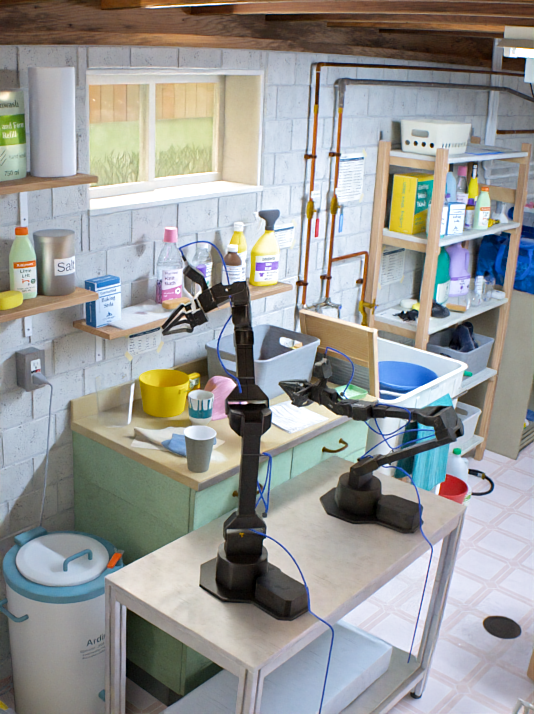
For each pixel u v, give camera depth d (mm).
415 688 2656
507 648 2875
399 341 3915
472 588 3232
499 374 4229
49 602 2269
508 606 3109
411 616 3083
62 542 2464
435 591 2497
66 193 2367
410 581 3296
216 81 2855
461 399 4445
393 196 3404
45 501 2682
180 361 2905
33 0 2122
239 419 1919
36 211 2319
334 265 3367
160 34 2494
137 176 3748
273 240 2853
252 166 2903
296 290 3234
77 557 2339
